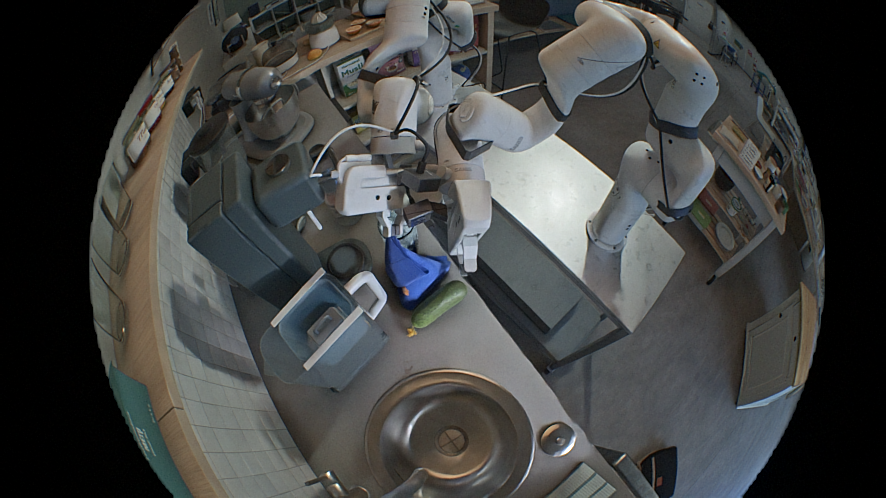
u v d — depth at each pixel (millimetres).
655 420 1367
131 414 84
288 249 536
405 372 695
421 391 693
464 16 652
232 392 506
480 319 740
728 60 3605
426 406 793
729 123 1123
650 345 1547
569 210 840
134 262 207
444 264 773
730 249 1521
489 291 1488
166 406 148
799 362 594
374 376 692
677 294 1656
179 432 140
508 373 688
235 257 452
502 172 894
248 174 449
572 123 2216
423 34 486
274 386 676
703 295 1640
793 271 1631
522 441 622
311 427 638
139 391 129
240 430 443
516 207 846
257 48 1072
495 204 875
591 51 320
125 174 298
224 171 402
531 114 508
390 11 452
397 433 733
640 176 545
